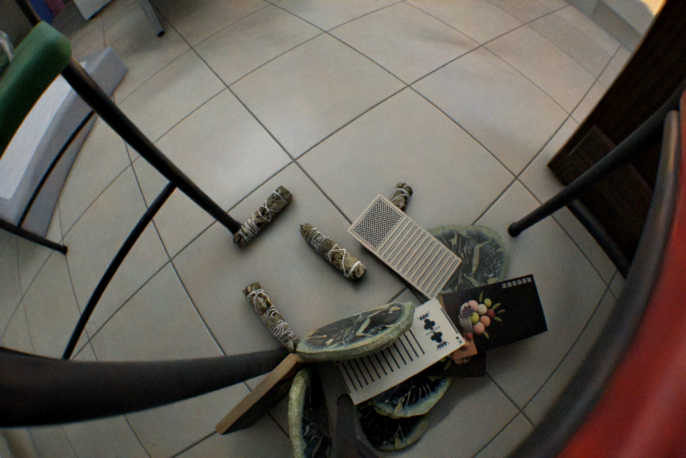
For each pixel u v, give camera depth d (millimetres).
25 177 485
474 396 426
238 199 577
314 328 485
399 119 627
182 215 572
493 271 489
